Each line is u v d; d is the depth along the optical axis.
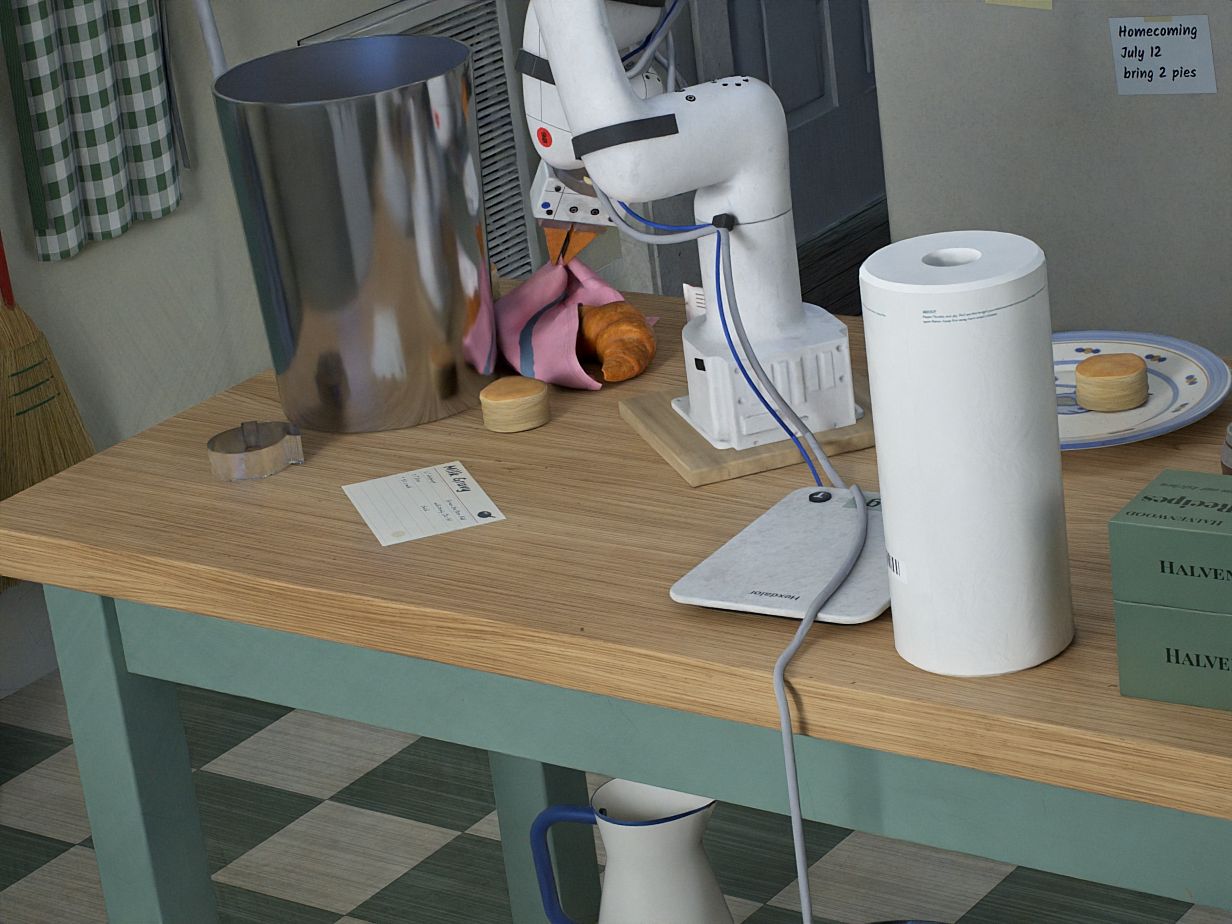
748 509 2.544
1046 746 2.132
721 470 2.602
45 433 4.576
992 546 2.168
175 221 4.840
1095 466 2.543
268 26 4.955
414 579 2.489
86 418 4.738
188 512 2.684
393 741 4.359
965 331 2.115
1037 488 2.169
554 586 2.444
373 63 2.911
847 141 6.319
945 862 3.861
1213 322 4.190
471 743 2.536
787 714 2.232
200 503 2.701
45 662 4.707
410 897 3.937
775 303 2.639
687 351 2.668
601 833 3.085
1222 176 4.108
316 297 2.770
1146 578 2.110
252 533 2.622
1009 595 2.182
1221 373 2.636
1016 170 4.286
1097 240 4.250
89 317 4.719
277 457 2.743
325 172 2.718
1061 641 2.219
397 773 4.265
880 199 6.469
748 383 2.556
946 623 2.194
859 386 2.735
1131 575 2.115
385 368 2.789
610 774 2.458
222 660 2.677
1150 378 2.681
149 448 2.845
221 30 4.873
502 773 3.288
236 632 2.655
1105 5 4.120
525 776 3.269
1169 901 3.711
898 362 2.141
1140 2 4.089
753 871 3.896
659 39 2.730
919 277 2.130
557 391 2.859
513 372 2.922
